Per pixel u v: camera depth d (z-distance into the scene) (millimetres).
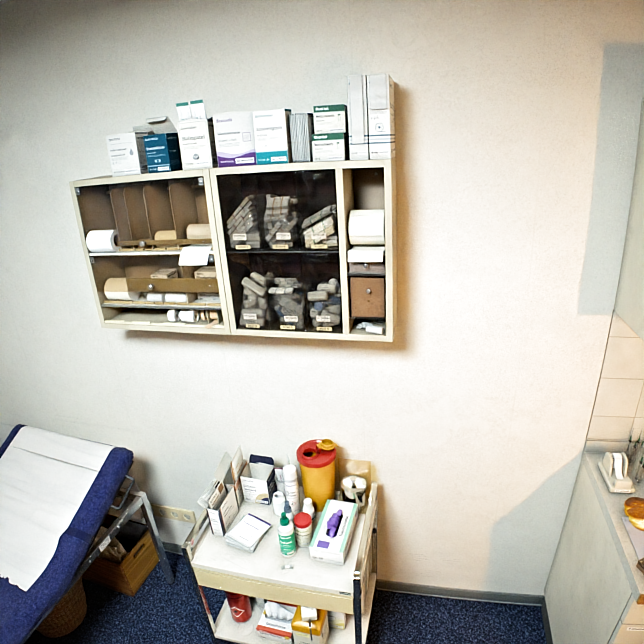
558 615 1557
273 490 1725
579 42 1068
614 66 1068
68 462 1726
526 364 1439
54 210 1629
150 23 1294
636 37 1028
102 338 1807
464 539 1779
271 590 1410
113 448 1754
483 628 1760
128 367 1831
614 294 1290
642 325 1103
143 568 2067
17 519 1547
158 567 2153
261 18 1225
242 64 1287
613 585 1128
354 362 1580
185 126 1235
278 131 1177
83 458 1730
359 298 1308
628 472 1370
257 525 1563
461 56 1152
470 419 1562
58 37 1370
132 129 1440
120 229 1426
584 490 1452
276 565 1432
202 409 1822
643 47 1032
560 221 1253
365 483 1627
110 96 1412
